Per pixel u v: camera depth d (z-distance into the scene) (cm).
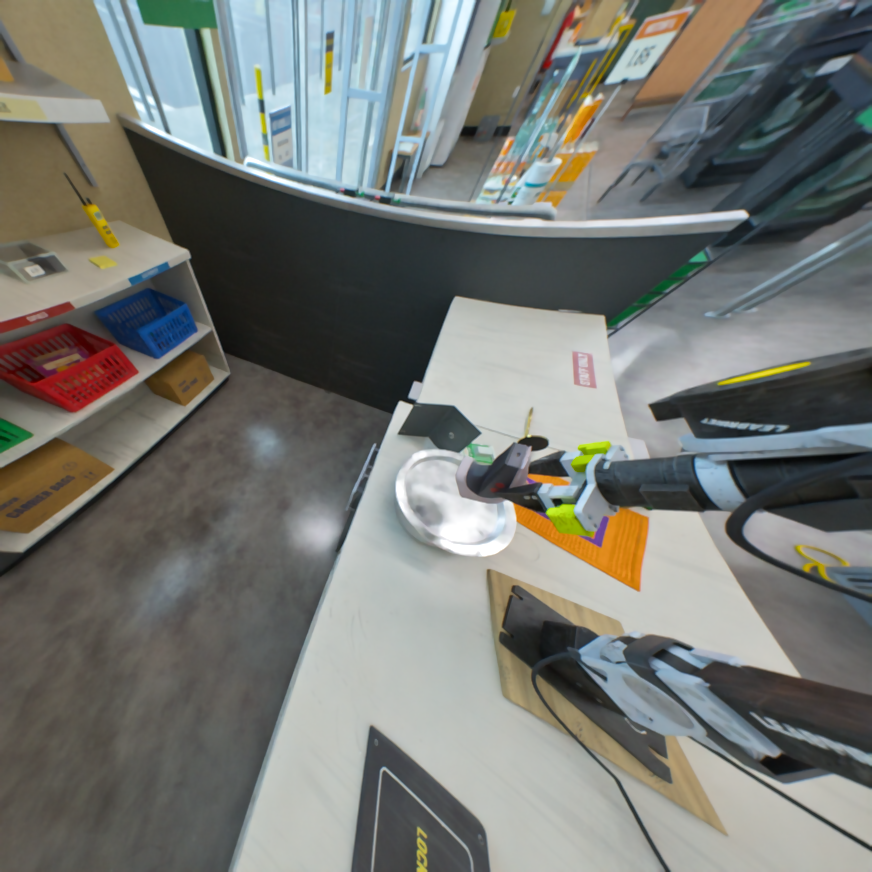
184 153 134.0
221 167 129.8
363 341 161.5
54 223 128.7
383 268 127.3
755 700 30.5
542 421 80.3
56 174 126.8
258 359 220.5
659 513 65.2
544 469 37.5
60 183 128.0
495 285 116.1
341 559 54.5
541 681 45.7
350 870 36.8
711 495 25.4
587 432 78.3
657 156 502.5
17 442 113.8
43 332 128.9
